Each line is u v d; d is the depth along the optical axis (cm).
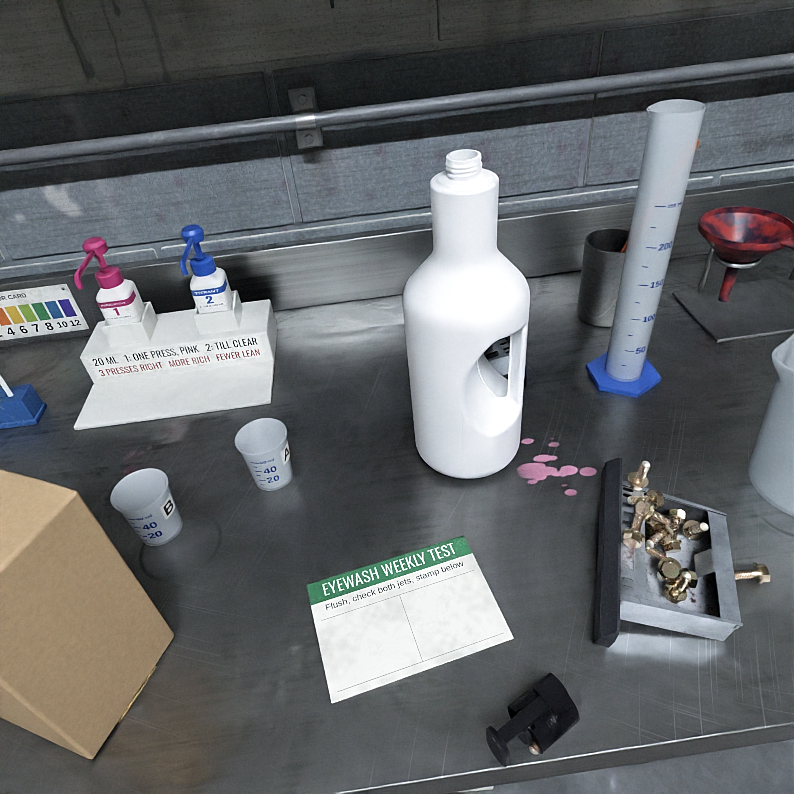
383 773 40.2
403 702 43.7
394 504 58.0
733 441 60.4
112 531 58.5
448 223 44.5
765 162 83.8
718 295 80.0
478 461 56.8
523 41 70.7
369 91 72.3
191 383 75.1
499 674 44.6
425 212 83.5
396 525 56.0
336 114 69.2
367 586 51.1
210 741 42.8
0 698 37.8
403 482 60.1
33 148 68.3
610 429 63.2
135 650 44.7
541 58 72.0
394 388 71.7
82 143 68.4
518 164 80.1
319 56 69.6
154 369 76.5
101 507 61.1
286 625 49.2
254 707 44.3
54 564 36.2
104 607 40.9
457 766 40.2
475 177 43.4
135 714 44.7
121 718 44.4
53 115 70.2
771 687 42.3
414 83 72.3
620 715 41.7
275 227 82.5
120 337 74.5
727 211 73.6
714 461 58.6
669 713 41.5
